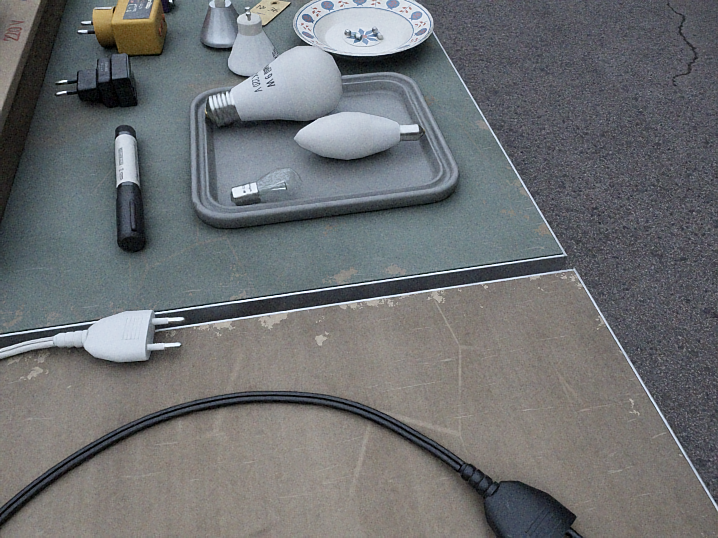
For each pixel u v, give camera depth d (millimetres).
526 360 361
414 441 321
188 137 512
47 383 348
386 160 489
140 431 328
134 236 410
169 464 316
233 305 392
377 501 303
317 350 365
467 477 302
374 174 476
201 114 521
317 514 299
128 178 449
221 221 428
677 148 1754
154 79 575
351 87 553
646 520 298
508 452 321
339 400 337
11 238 428
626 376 354
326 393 345
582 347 368
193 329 375
